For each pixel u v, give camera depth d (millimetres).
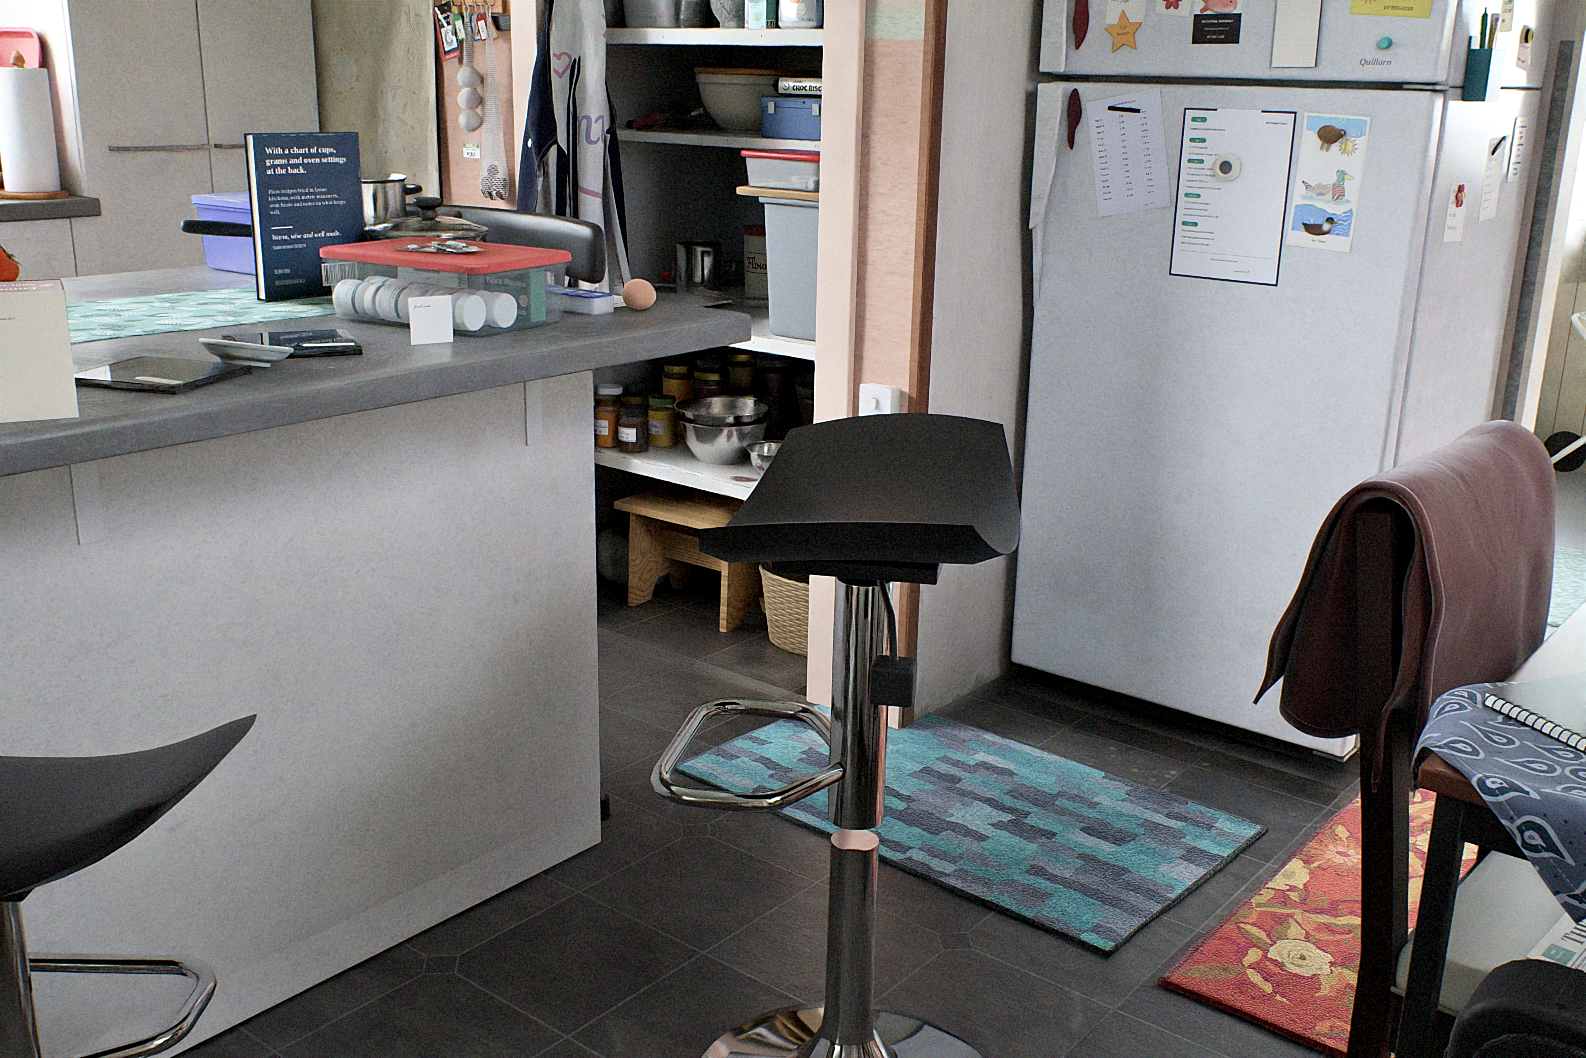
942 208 2765
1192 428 2845
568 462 2308
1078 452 3008
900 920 2332
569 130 3277
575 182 3292
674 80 3794
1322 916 2356
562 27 3211
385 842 2177
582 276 2293
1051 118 2852
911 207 2738
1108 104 2812
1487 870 1578
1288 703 1495
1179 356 2831
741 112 3441
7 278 1765
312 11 3723
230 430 1530
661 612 3623
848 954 1836
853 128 2758
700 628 3525
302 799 2049
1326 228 2604
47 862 1270
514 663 2304
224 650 1911
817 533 1475
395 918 2220
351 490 2012
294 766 2028
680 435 3757
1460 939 1450
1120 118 2804
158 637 1837
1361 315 2606
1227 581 2867
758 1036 2008
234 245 3646
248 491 1893
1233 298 2742
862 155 2781
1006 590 3234
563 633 2372
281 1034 2026
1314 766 2889
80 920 1831
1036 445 3065
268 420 1561
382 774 2148
